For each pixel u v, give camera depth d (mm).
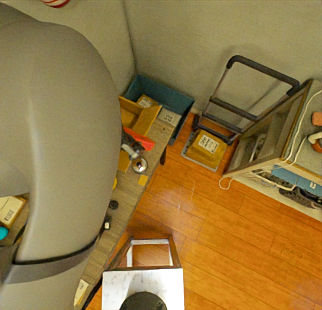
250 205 1615
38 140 77
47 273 95
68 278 113
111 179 128
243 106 1351
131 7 1023
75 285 130
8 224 709
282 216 1600
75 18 784
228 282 1489
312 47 785
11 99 73
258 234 1567
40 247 90
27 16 98
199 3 835
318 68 852
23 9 593
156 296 792
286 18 734
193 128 1693
